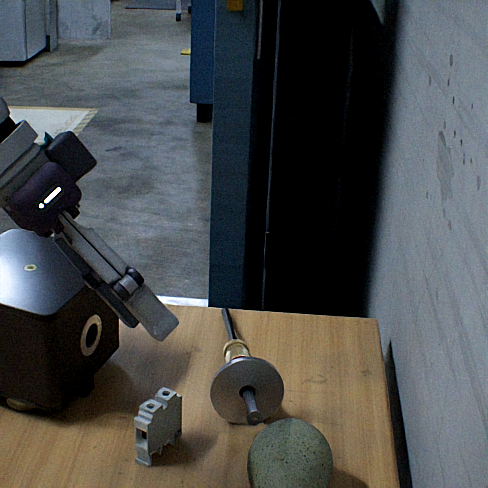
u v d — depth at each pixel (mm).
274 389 605
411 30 753
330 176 1855
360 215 1174
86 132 3455
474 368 435
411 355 648
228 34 772
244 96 799
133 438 591
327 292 1830
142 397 638
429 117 636
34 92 4033
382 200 920
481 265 439
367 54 1200
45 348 564
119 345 705
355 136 1343
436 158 597
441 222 564
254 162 979
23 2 4359
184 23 5867
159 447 570
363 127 1208
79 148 434
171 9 6417
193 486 546
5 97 3944
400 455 653
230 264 886
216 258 884
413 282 667
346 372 681
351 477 560
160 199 2809
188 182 2963
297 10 1688
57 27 5034
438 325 548
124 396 638
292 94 1774
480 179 454
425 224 629
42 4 4711
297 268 1969
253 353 703
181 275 2313
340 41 1711
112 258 429
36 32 4660
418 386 603
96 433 593
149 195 2838
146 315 437
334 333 737
